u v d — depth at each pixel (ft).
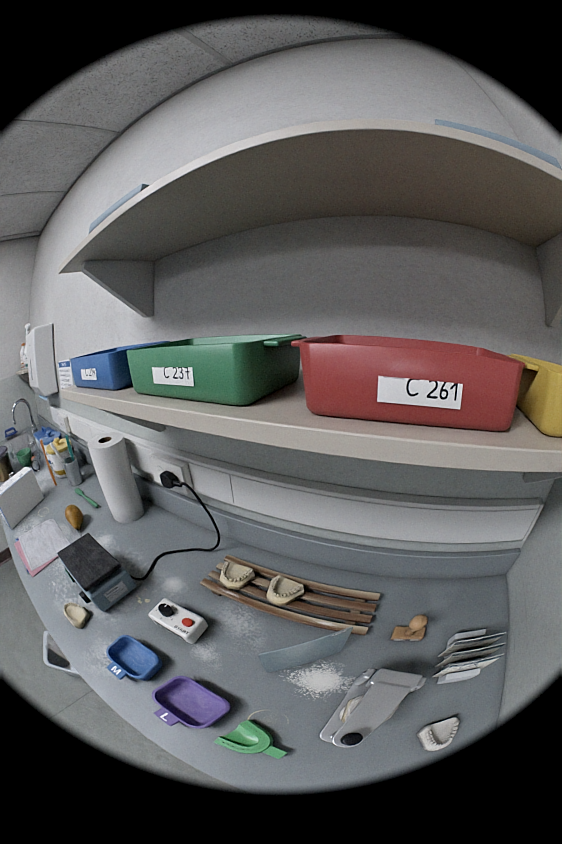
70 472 2.399
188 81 0.733
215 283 1.494
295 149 0.488
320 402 0.685
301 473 1.593
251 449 1.701
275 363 0.902
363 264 1.132
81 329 2.377
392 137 0.337
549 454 0.364
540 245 0.535
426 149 0.340
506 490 1.043
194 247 1.485
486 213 0.579
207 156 0.522
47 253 2.862
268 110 0.898
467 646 0.551
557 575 0.399
